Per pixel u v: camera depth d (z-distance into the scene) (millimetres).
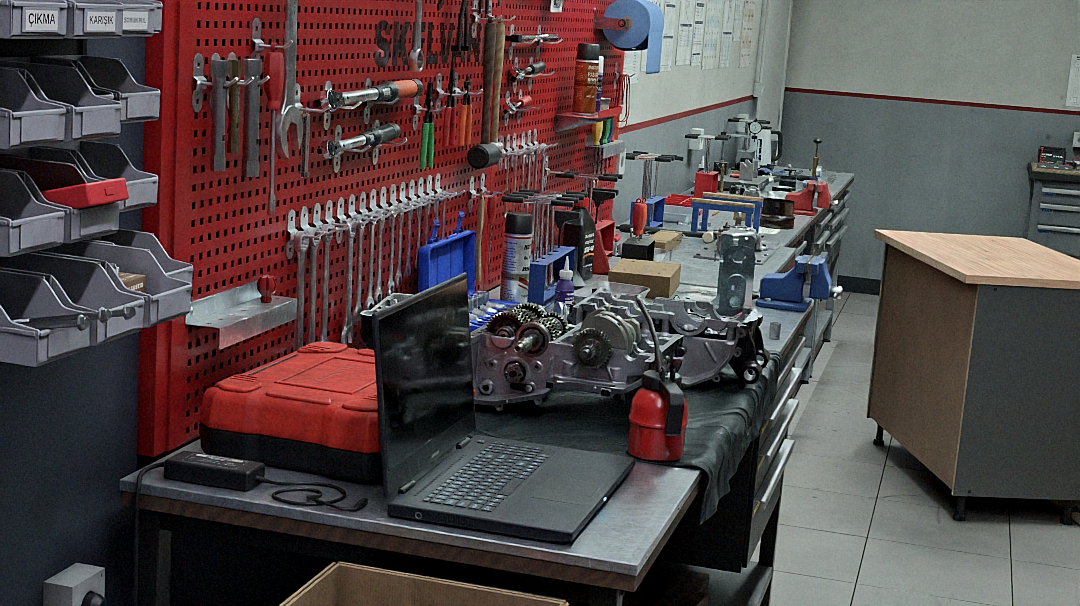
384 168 3157
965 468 5231
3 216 1740
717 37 7032
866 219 9609
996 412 5202
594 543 2139
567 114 4407
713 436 2700
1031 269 5315
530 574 2116
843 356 7812
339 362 2607
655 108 5893
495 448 2477
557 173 4340
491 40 3579
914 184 9495
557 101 4384
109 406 2294
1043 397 5206
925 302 5636
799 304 3985
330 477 2337
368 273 3074
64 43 2050
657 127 5972
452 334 2444
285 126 2575
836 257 8046
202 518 2243
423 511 2168
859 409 6751
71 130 1719
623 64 5128
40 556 2161
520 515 2168
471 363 2533
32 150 1981
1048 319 5155
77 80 1817
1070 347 5180
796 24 9535
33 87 1723
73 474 2220
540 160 4417
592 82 4376
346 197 2983
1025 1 9150
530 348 2722
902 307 5882
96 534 2301
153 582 2317
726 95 7493
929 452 5517
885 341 6059
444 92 3455
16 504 2090
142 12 1873
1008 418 5210
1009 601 4575
